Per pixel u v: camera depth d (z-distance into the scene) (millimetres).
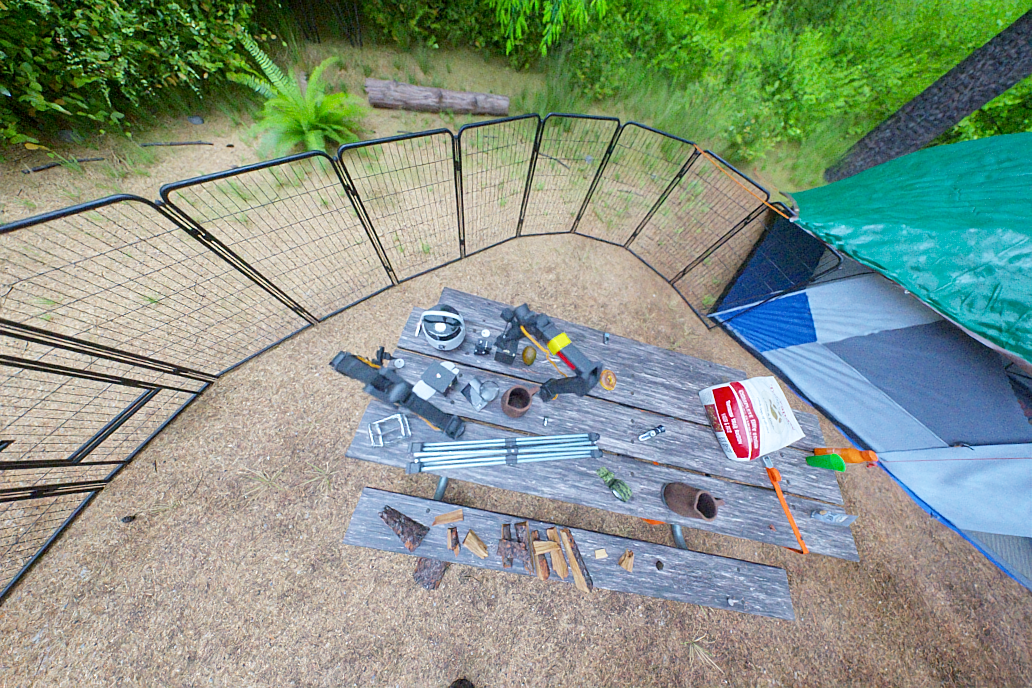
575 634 1397
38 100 1617
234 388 1524
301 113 2168
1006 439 1740
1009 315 1360
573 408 1099
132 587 1153
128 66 1981
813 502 1153
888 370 1935
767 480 1149
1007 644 1858
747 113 3950
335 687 1158
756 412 1118
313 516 1370
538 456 934
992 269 1358
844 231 1540
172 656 1101
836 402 2241
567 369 1165
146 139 2061
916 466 2098
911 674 1654
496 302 1600
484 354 1087
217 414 1459
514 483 941
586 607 1453
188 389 1477
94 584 1135
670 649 1455
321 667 1172
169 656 1100
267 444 1451
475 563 1078
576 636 1394
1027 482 1757
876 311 1792
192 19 1989
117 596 1135
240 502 1334
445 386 927
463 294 1575
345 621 1244
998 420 1722
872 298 1770
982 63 2852
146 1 1774
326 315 1774
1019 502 1833
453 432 888
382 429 923
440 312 908
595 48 2883
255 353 1589
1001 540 2193
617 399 1157
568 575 1126
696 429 1178
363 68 2716
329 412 1574
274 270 1815
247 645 1154
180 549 1228
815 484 1190
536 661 1323
